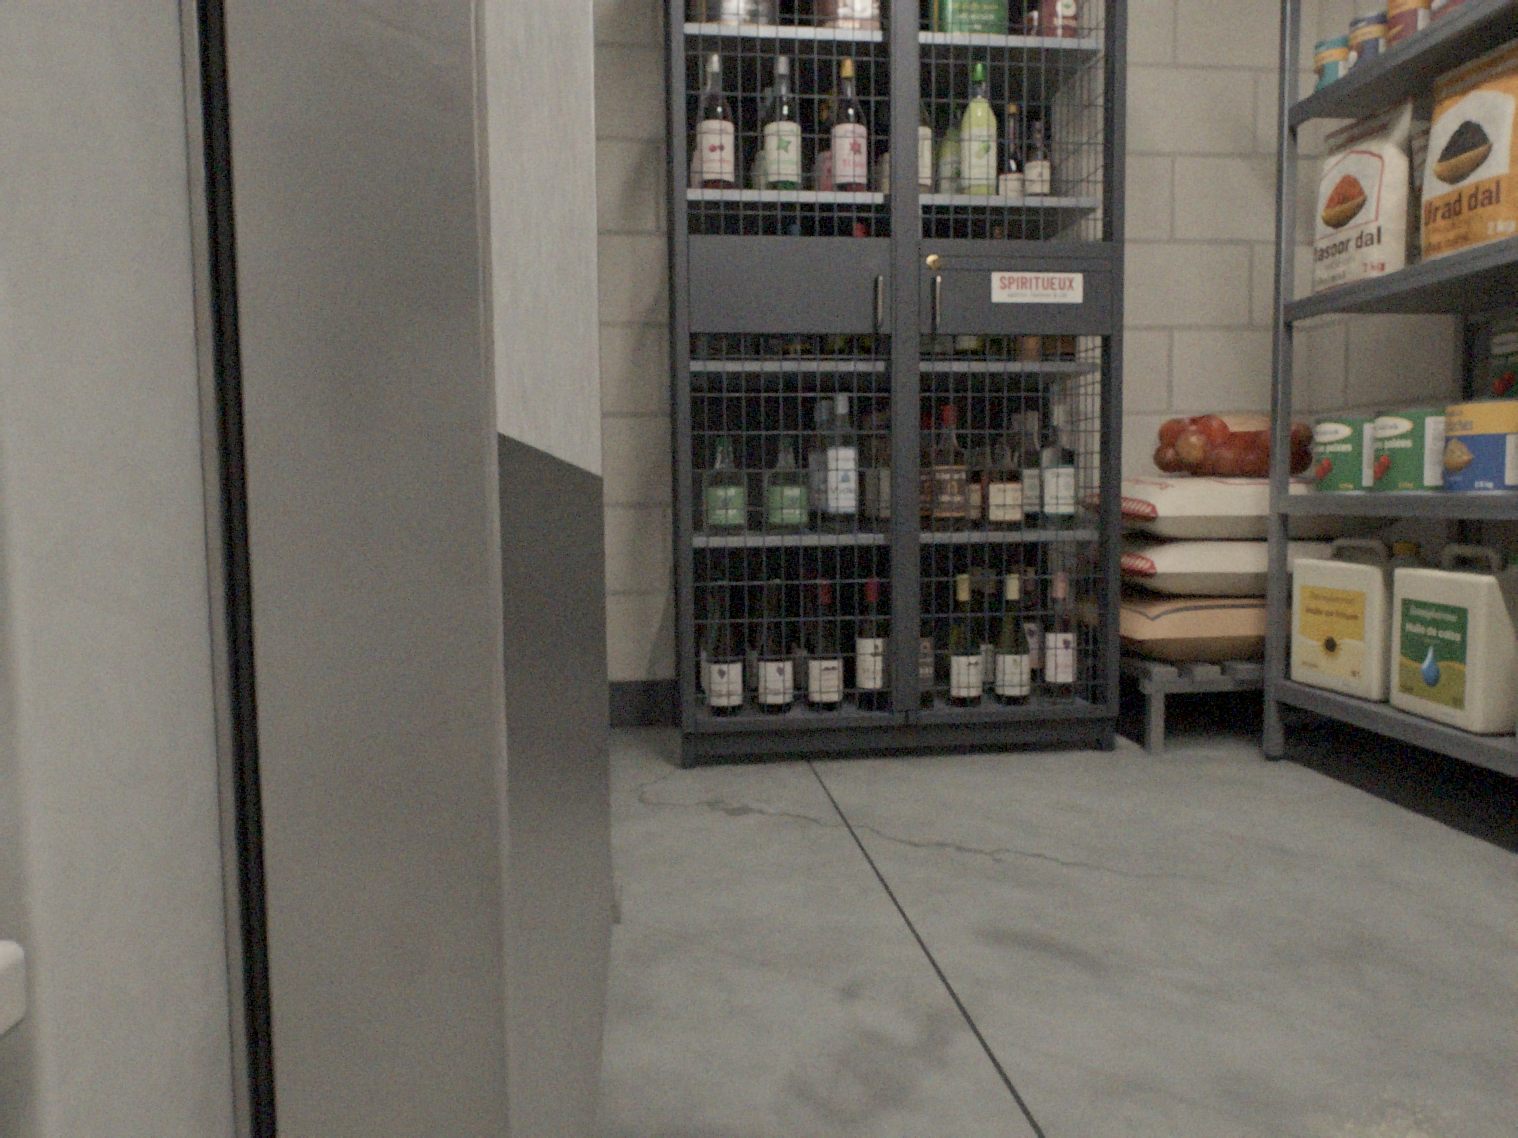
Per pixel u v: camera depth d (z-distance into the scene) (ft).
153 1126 0.998
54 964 0.838
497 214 1.323
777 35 7.057
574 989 2.289
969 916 4.785
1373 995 3.999
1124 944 4.472
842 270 7.190
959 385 8.531
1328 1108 3.276
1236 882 5.159
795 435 8.661
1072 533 7.719
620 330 8.533
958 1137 3.151
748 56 7.542
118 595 0.952
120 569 0.956
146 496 1.009
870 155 8.572
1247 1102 3.313
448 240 1.126
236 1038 1.181
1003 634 7.535
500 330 1.330
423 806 1.164
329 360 1.120
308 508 1.128
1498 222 5.534
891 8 7.108
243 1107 1.187
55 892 0.841
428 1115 1.189
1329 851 5.582
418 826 1.165
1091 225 8.926
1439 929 4.586
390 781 1.158
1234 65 8.975
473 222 1.127
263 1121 1.189
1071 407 8.276
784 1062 3.577
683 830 6.055
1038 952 4.405
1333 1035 3.711
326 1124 1.176
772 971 4.258
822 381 8.100
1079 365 7.636
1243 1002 3.957
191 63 1.105
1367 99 6.768
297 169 1.103
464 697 1.161
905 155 7.172
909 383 7.285
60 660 0.855
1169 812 6.285
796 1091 3.403
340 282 1.116
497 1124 1.199
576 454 2.839
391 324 1.125
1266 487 7.763
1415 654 6.125
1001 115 8.674
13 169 0.804
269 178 1.101
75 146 0.894
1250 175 9.057
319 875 1.156
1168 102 8.927
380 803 1.159
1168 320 9.060
